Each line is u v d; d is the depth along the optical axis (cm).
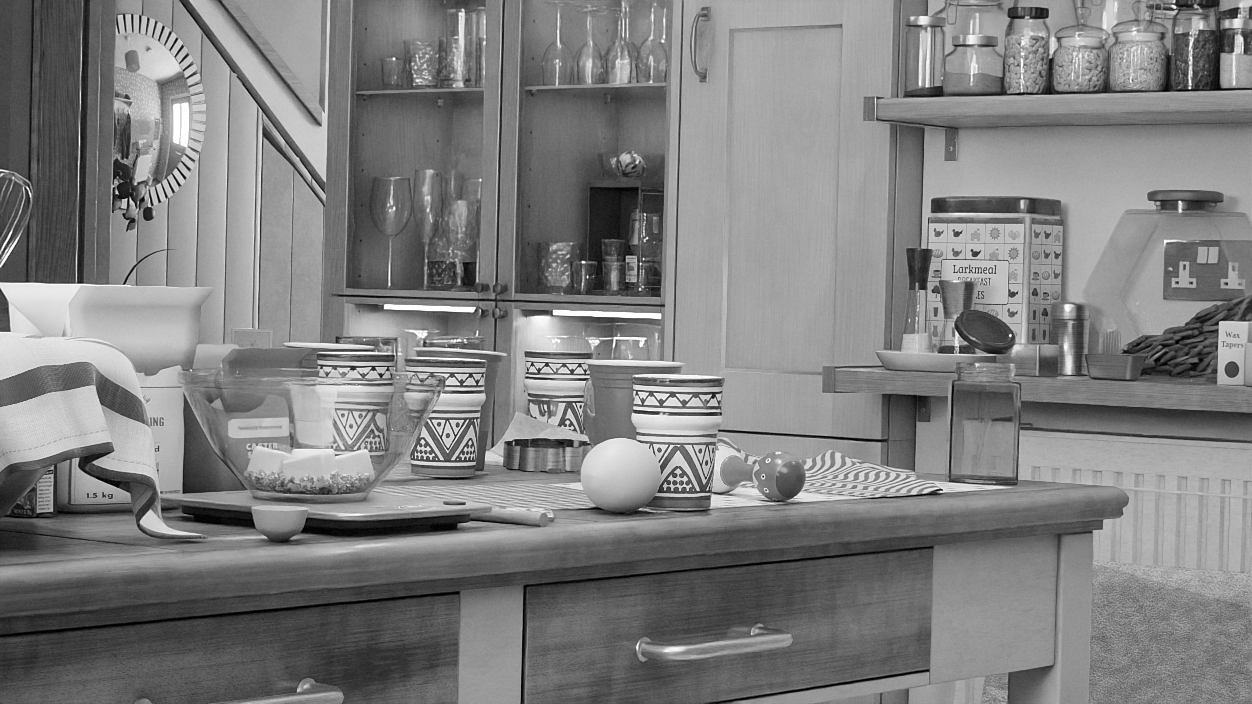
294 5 759.4
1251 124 417.1
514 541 230.4
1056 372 416.1
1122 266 429.9
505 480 288.7
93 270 633.1
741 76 462.6
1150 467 412.7
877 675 275.1
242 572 207.6
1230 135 419.1
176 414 241.7
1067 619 300.9
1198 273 421.3
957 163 447.5
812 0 453.3
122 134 712.2
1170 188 425.0
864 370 427.3
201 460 246.5
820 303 453.2
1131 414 428.9
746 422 461.1
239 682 211.6
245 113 746.5
